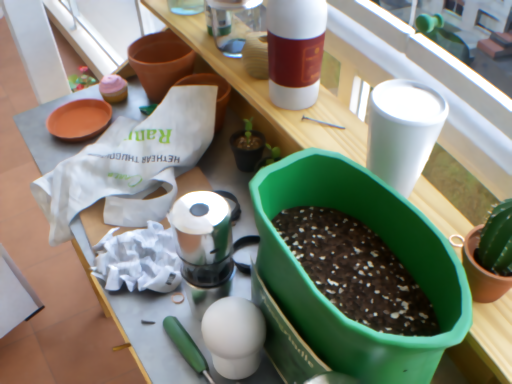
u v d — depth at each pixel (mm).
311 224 652
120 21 2809
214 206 672
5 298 1690
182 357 845
